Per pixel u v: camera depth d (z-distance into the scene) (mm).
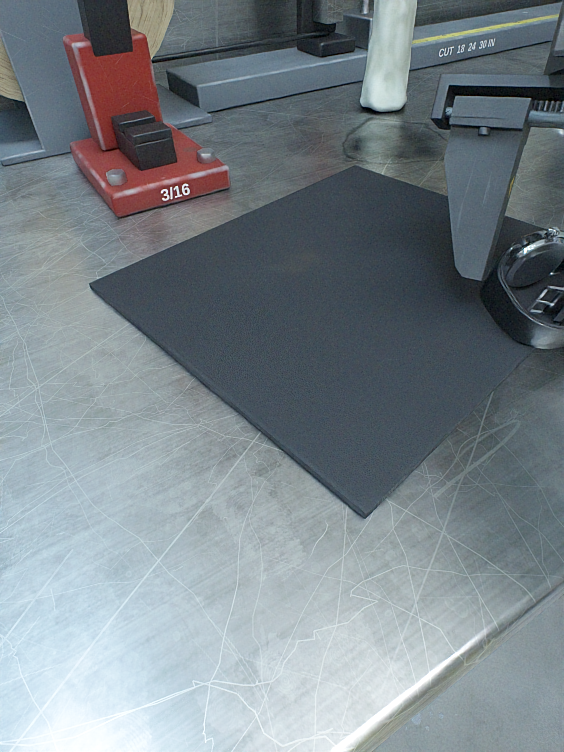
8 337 271
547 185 389
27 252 339
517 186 390
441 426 209
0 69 424
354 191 383
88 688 147
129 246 341
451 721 870
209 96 546
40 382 244
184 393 235
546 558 171
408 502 188
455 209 250
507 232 328
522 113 222
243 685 146
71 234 356
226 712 141
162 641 155
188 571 171
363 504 183
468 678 917
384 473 193
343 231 337
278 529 182
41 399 235
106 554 177
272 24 665
